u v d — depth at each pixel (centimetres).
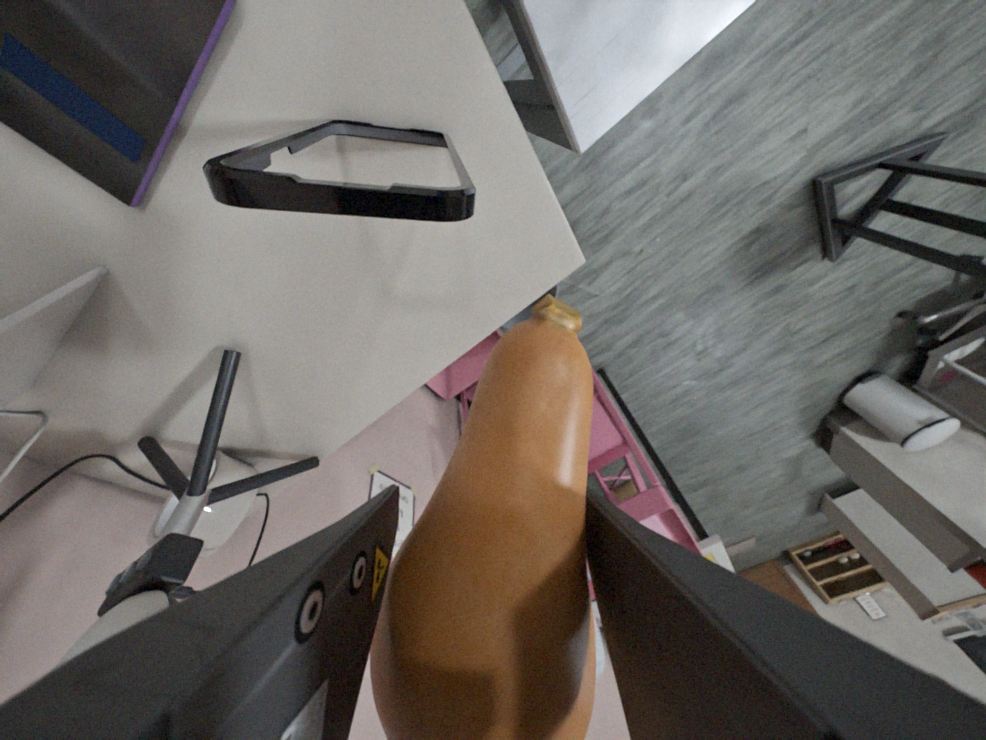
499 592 6.9
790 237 121.8
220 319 27.4
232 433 35.6
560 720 6.8
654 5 18.7
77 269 23.4
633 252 115.2
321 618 5.7
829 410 207.6
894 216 123.4
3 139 18.7
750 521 319.0
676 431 194.0
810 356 169.3
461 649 6.7
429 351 32.9
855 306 151.0
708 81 87.0
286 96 19.5
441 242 26.3
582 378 7.5
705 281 128.2
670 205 106.7
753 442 218.1
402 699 6.9
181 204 22.0
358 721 46.3
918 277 145.8
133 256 23.4
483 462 7.6
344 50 18.6
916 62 92.1
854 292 145.2
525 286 30.1
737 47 83.4
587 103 21.1
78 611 31.3
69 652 20.8
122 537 36.2
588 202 101.8
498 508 7.2
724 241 118.3
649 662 5.8
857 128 100.9
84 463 34.9
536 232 27.1
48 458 33.7
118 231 22.3
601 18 18.7
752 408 191.6
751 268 127.9
